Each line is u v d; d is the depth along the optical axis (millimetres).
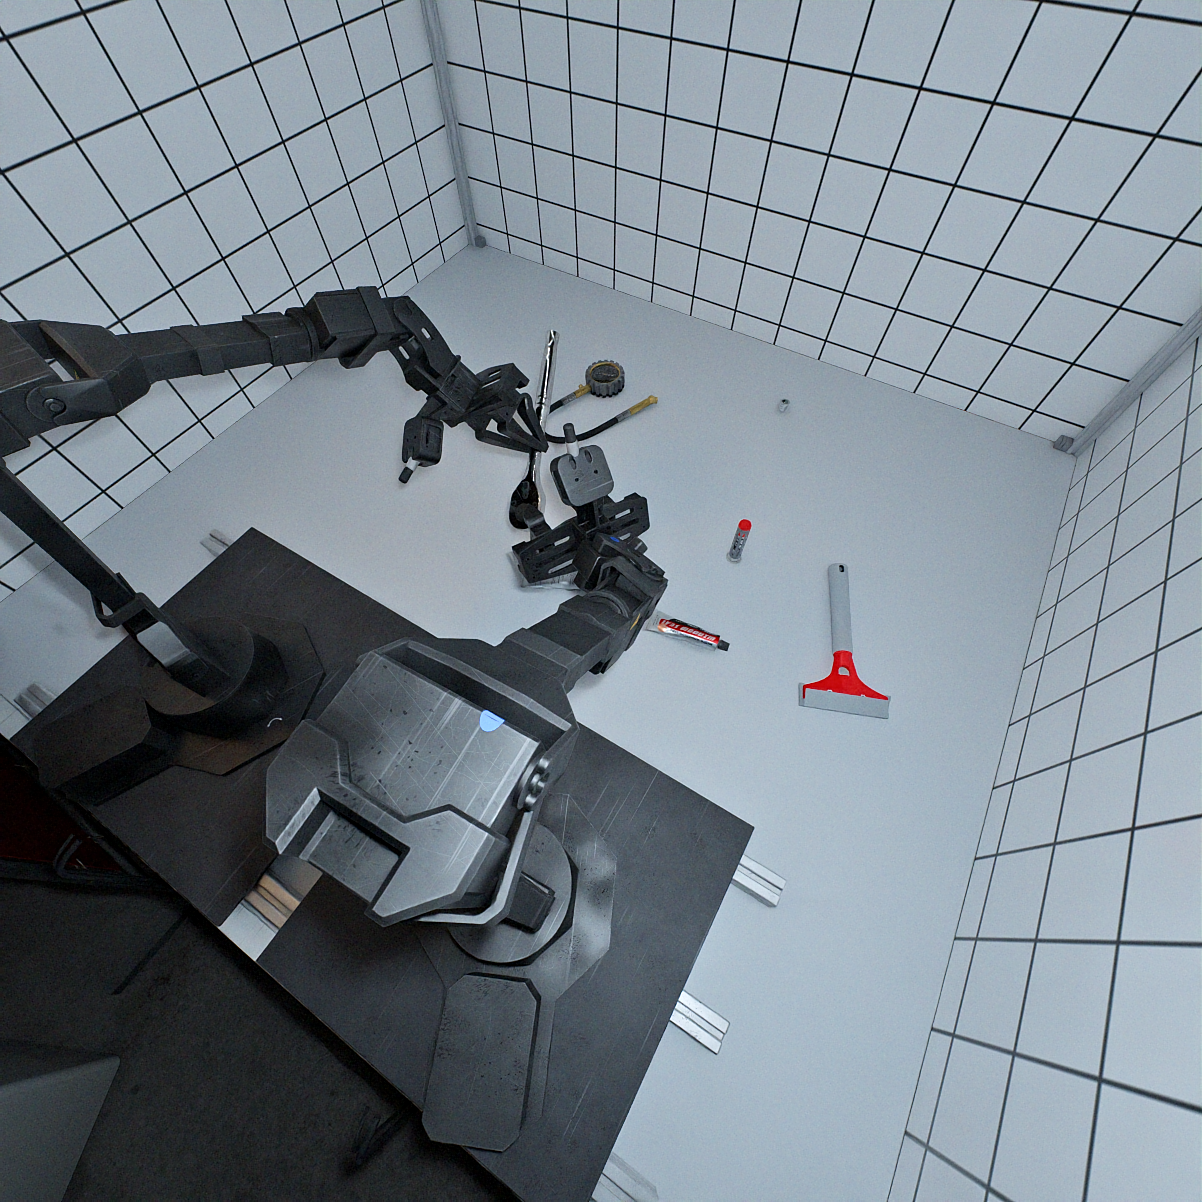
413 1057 532
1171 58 616
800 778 693
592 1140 502
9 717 746
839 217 892
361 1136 1152
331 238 1017
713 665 770
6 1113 980
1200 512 571
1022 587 827
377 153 1019
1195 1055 328
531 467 702
